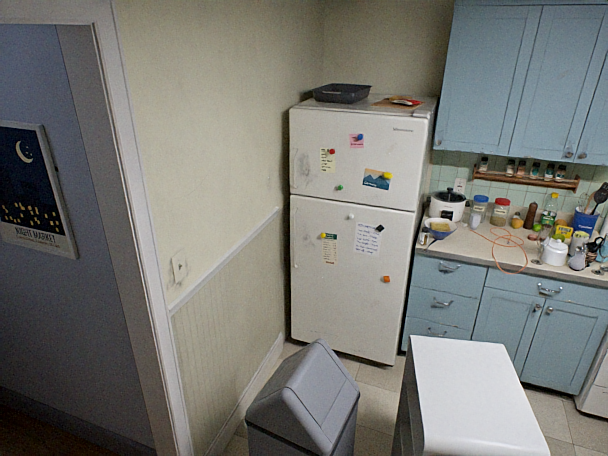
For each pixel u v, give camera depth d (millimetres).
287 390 1461
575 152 2120
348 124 2023
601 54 1905
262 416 1542
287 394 1448
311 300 2577
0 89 1352
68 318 1784
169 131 1350
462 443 1256
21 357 2097
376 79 2613
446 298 2403
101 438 2118
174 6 1278
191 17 1363
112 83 1085
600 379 2185
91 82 1079
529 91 2068
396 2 2396
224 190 1749
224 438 2131
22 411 2337
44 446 2161
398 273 2271
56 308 1785
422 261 2359
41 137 1349
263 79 1925
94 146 1170
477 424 1308
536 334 2293
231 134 1729
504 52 2044
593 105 1996
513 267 2152
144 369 1554
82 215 1467
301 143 2156
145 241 1308
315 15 2424
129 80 1153
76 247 1549
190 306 1643
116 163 1167
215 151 1633
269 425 1544
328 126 2064
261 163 2052
